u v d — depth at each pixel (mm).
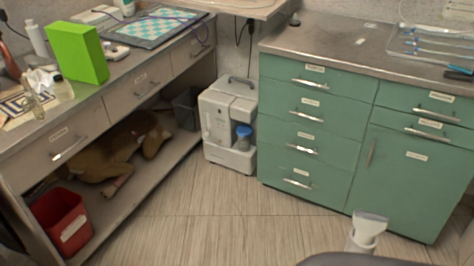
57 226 1383
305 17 1566
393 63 1221
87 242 1587
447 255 1636
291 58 1335
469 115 1147
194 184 1998
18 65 1321
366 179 1514
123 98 1439
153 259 1633
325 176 1619
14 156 1080
